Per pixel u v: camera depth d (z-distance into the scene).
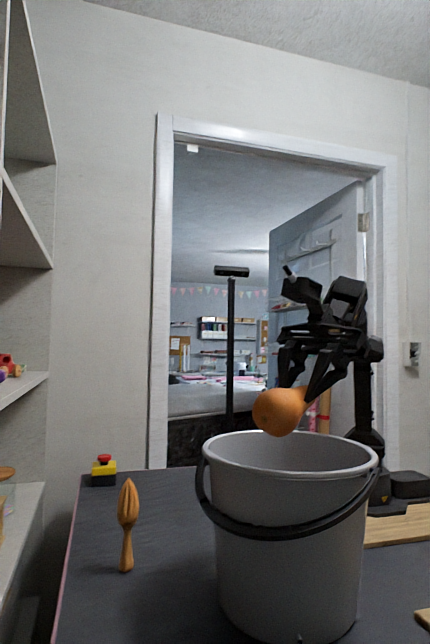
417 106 1.837
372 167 1.751
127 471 1.307
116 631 0.578
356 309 0.640
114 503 1.042
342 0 1.401
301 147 1.638
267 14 1.465
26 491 1.201
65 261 1.366
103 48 1.434
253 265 5.992
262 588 0.556
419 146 1.831
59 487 1.330
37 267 1.301
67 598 0.650
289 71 1.651
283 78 1.641
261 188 3.075
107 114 1.428
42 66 1.372
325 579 0.548
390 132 1.787
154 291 1.434
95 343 1.383
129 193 1.439
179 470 1.327
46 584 1.306
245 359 7.948
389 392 1.712
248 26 1.522
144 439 1.417
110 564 0.753
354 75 1.744
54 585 1.313
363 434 1.035
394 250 1.747
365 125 1.749
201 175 2.859
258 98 1.604
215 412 2.211
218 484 0.606
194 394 2.231
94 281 1.391
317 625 0.549
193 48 1.533
